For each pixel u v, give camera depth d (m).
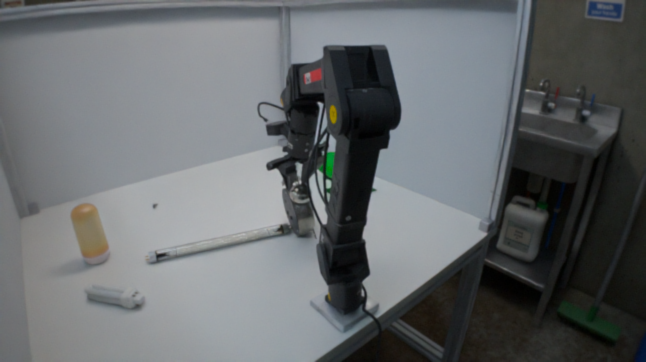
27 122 0.929
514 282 1.816
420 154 1.074
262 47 1.359
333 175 0.551
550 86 1.552
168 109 1.201
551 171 1.348
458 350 1.116
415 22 0.962
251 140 1.457
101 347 0.567
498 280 1.838
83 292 0.692
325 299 0.665
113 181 1.149
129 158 1.163
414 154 1.091
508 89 0.793
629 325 1.468
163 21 1.097
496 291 1.760
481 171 0.935
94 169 1.097
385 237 0.893
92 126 1.056
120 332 0.601
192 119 1.268
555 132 1.534
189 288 0.718
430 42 0.945
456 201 1.019
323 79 0.525
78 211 0.727
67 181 1.052
